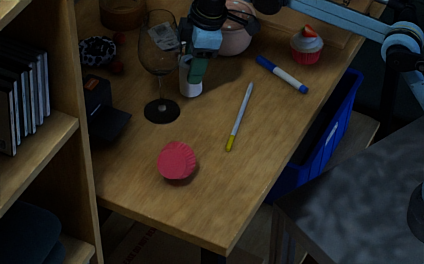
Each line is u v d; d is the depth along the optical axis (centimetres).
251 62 206.4
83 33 212.6
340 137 284.5
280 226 206.8
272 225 209.6
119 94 199.3
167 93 199.6
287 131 192.4
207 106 197.0
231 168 185.5
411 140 217.4
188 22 187.4
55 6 145.2
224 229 175.2
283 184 260.3
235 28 202.0
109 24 212.5
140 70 204.4
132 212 178.7
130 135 191.3
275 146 189.5
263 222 265.3
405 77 177.6
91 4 219.6
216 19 184.7
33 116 155.1
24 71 149.7
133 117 194.7
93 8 218.6
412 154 214.4
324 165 277.8
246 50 209.0
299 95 199.5
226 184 182.7
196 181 183.1
